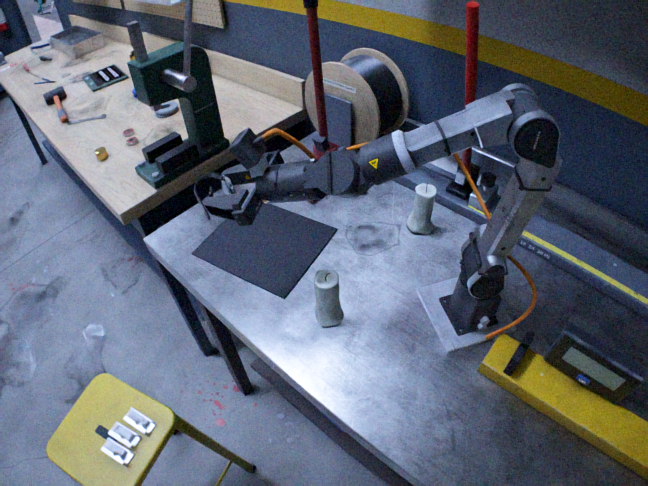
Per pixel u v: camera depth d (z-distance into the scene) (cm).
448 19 85.0
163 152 113.5
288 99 138.8
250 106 139.5
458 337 71.7
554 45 71.4
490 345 71.1
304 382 68.2
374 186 104.9
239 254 89.4
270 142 139.0
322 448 141.4
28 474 129.6
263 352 72.8
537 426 59.2
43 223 238.3
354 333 74.8
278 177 57.1
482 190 92.2
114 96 155.9
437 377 67.5
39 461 133.9
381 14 96.4
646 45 58.1
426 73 97.9
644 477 49.6
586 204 83.4
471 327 70.8
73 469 77.7
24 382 159.4
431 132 49.3
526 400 62.0
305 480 133.0
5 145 321.0
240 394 158.0
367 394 66.1
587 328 71.4
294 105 138.3
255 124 130.2
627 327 70.4
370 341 73.4
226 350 130.9
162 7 160.3
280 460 138.6
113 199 106.5
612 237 82.2
